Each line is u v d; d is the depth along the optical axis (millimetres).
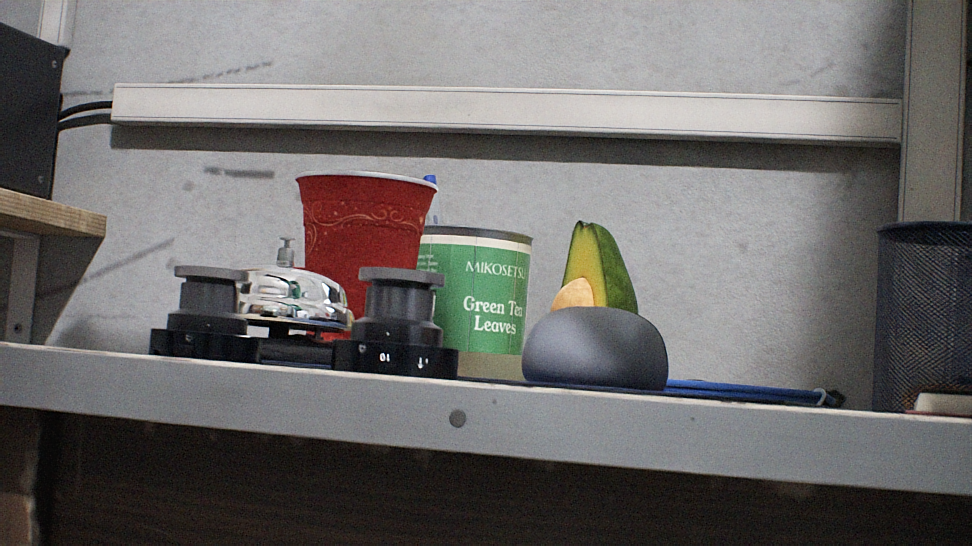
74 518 577
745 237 1037
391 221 837
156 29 1187
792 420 471
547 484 524
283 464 554
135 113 1162
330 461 548
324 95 1116
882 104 997
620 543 515
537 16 1096
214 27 1172
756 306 1030
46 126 1155
